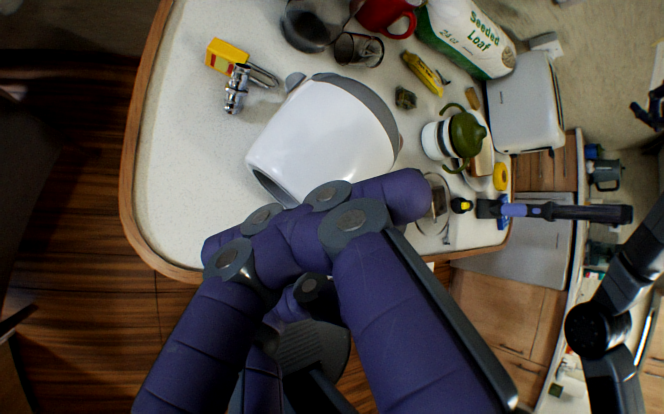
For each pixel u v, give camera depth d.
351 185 0.085
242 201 0.279
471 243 0.552
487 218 0.543
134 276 0.750
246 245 0.077
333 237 0.064
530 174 1.240
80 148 0.518
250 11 0.265
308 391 0.739
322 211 0.078
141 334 0.753
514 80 0.494
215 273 0.071
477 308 1.485
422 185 0.076
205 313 0.058
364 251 0.055
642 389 0.616
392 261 0.050
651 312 0.730
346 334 0.950
